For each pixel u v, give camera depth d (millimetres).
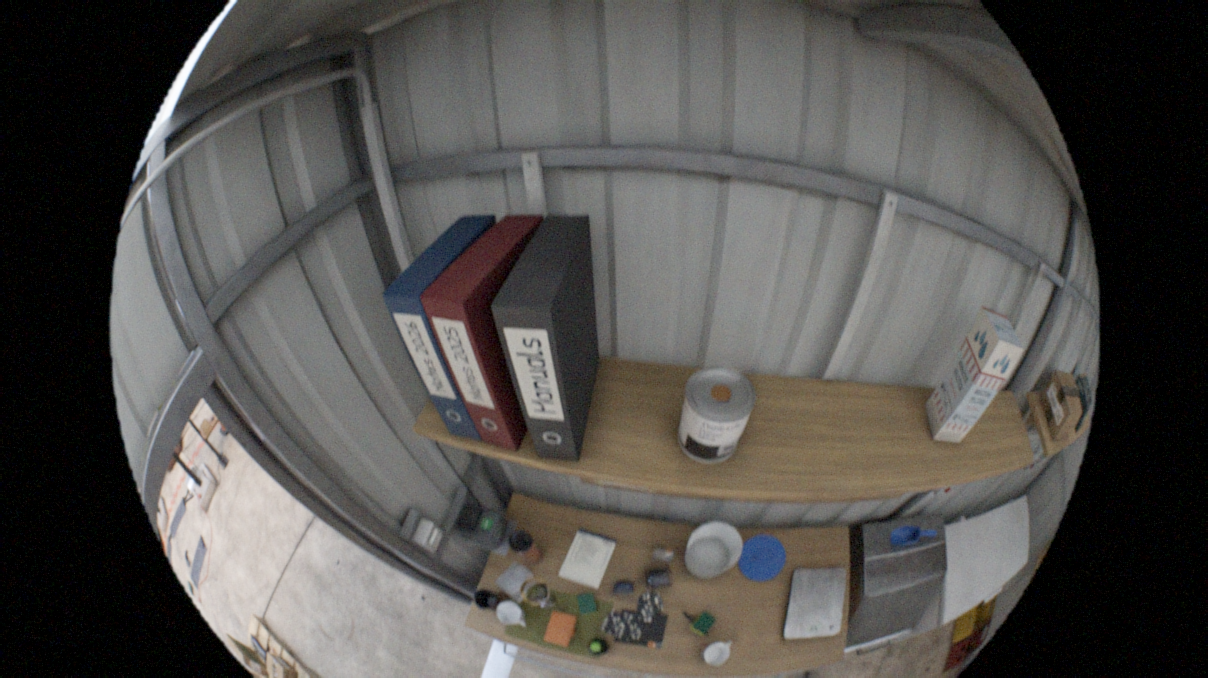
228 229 322
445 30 440
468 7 420
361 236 656
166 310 199
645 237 642
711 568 1101
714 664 744
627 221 630
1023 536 552
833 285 605
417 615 1526
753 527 1328
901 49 291
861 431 576
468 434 614
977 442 472
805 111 439
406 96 546
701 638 888
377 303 739
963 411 449
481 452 618
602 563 1148
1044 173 216
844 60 359
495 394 511
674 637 905
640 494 1263
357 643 1228
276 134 371
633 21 406
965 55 172
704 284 693
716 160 498
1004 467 387
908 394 621
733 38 392
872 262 505
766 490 520
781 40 370
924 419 562
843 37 333
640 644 892
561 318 436
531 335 419
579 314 541
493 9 412
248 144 307
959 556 799
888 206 438
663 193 583
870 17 255
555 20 424
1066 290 281
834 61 371
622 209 618
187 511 1302
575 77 496
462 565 1161
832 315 644
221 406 371
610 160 535
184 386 224
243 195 333
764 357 770
